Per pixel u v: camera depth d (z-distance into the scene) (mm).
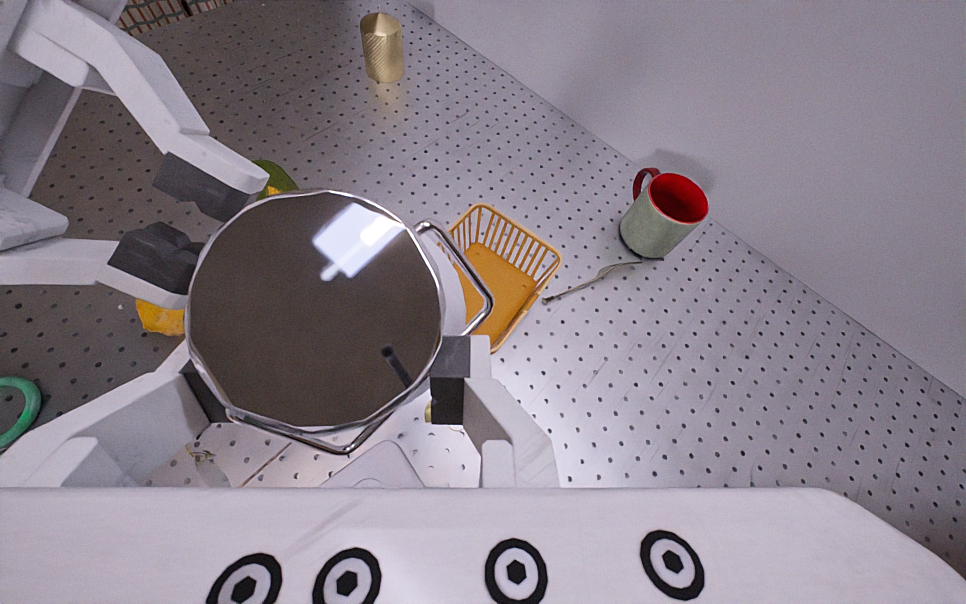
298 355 75
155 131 88
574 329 535
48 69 79
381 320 77
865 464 506
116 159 556
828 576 51
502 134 684
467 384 87
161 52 660
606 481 454
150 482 401
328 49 721
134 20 1008
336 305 77
